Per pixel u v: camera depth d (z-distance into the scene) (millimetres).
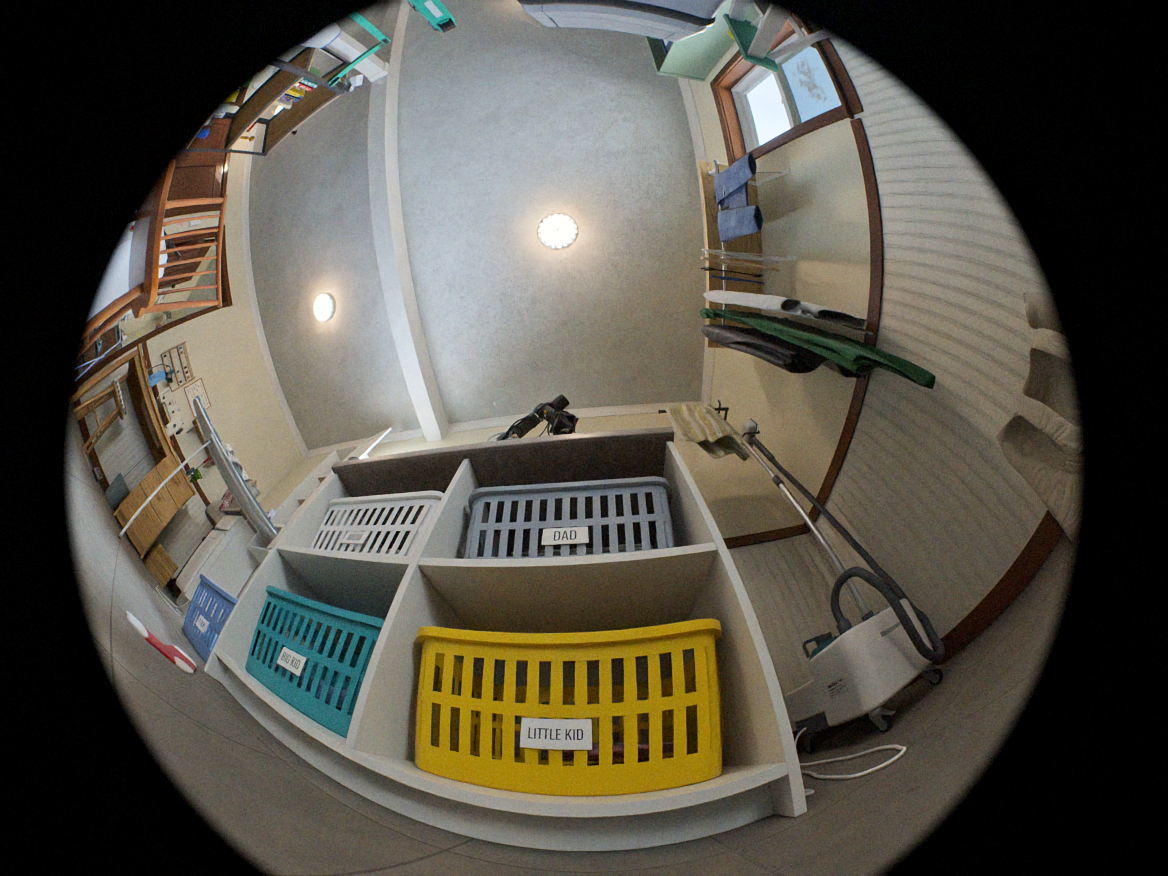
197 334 831
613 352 2126
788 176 592
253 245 1062
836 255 600
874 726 229
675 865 79
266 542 1209
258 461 1866
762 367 1404
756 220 722
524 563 498
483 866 81
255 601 416
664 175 1276
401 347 1864
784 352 647
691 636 380
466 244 1607
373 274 1642
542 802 178
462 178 1273
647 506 935
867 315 567
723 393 1988
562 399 1233
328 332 1868
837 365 633
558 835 160
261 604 435
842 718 276
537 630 653
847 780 100
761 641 313
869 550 697
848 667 323
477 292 1836
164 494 539
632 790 214
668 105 846
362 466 847
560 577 511
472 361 2156
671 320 1959
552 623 627
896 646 274
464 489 777
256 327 1593
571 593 544
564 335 2053
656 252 1658
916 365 387
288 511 1487
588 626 635
